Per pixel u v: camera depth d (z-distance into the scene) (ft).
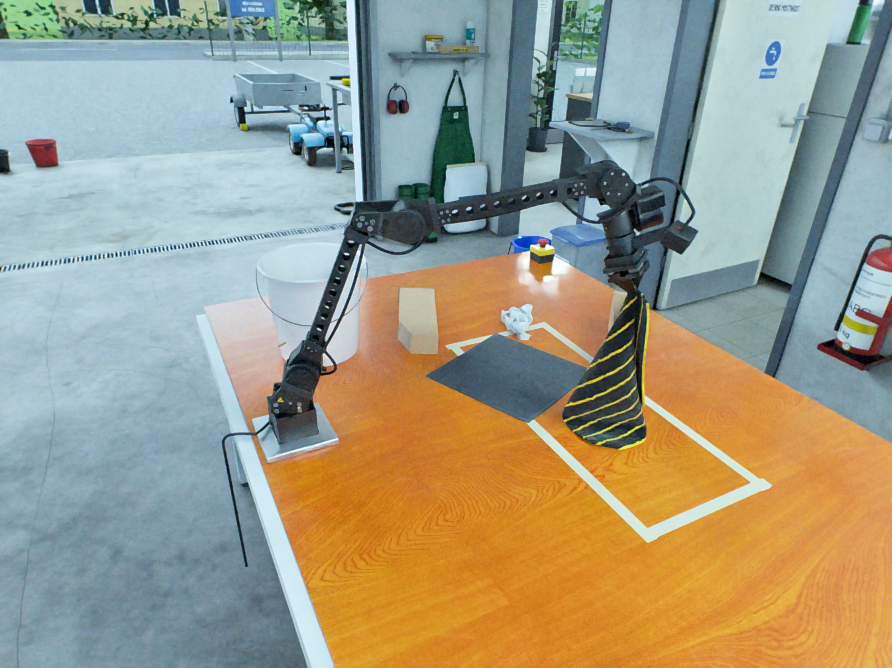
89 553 6.335
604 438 4.428
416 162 15.054
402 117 14.388
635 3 10.197
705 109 10.111
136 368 9.551
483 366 5.331
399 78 13.951
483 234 15.716
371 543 3.542
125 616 5.698
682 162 10.606
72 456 7.673
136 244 14.419
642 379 4.261
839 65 11.236
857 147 7.511
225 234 15.206
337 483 3.981
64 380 9.198
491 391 4.984
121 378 9.287
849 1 11.900
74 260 13.655
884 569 3.470
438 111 14.732
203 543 6.492
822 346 7.778
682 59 9.624
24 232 14.957
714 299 12.445
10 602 5.798
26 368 9.468
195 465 7.583
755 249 12.545
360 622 3.085
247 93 26.853
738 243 12.170
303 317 4.966
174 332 10.624
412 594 3.240
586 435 4.467
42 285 12.222
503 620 3.116
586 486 4.016
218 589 5.987
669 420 4.696
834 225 7.950
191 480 7.343
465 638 3.021
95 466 7.520
